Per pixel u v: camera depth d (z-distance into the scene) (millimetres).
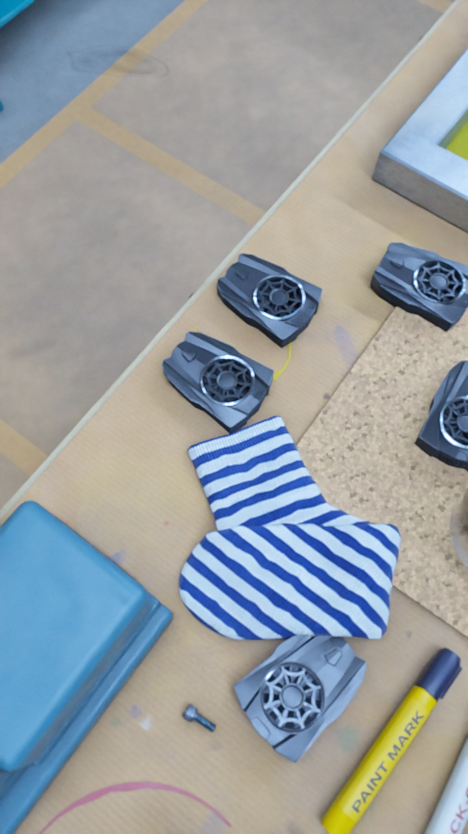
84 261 1647
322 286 570
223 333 552
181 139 1801
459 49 681
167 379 534
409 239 590
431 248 586
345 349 547
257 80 1887
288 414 524
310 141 1801
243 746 434
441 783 426
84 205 1713
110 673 423
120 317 1586
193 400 512
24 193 1727
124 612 371
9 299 1604
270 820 418
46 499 497
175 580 474
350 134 636
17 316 1586
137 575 476
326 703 428
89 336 1566
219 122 1825
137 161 1771
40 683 356
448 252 585
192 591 464
